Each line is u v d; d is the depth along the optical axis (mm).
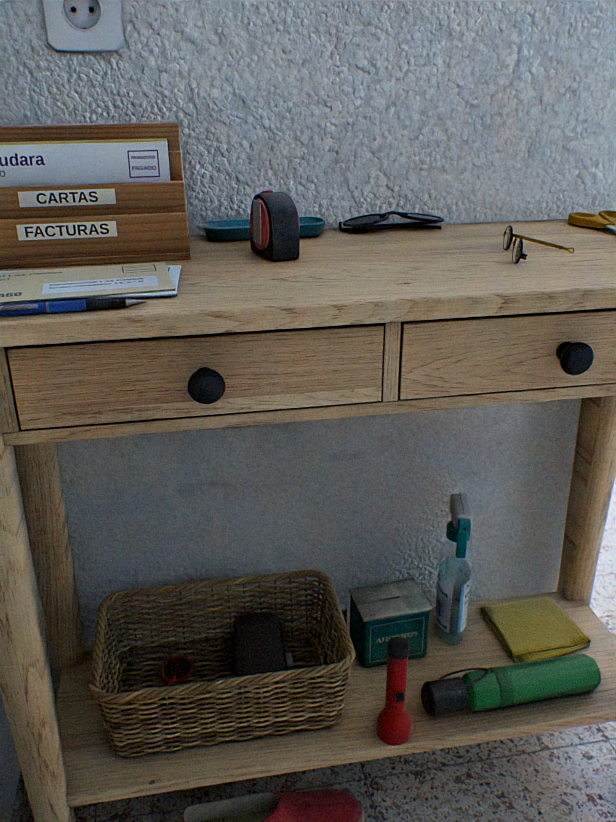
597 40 947
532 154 991
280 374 730
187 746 964
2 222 777
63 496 1035
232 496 1119
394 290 707
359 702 1035
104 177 838
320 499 1148
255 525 1147
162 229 808
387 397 762
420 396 766
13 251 790
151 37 859
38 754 856
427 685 1001
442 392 769
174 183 826
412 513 1189
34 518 993
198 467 1090
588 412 1109
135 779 925
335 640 1032
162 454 1071
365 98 926
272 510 1141
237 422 744
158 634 1098
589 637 1149
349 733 987
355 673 1084
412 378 756
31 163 822
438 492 1182
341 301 675
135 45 859
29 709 827
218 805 1068
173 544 1135
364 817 1098
